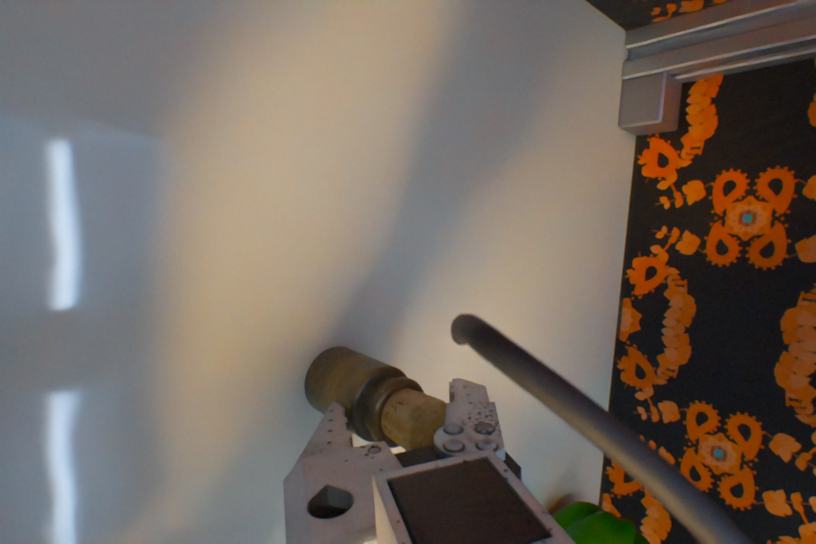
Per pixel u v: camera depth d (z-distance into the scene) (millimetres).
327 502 130
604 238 408
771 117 351
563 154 353
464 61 275
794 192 341
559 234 361
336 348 233
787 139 344
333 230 229
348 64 225
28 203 153
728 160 372
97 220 166
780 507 348
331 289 232
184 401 192
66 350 164
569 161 360
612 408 445
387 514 94
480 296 307
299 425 229
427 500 98
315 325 228
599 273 409
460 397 197
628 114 394
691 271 393
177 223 183
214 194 191
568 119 353
